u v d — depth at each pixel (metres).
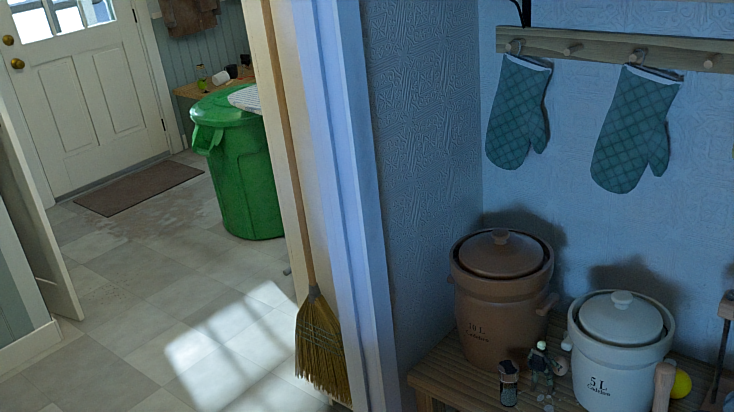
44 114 4.076
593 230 1.749
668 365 1.303
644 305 1.503
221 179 3.415
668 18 1.406
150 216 3.950
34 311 2.799
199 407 2.449
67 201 4.283
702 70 1.388
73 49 4.121
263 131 3.226
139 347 2.813
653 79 1.414
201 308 3.026
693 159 1.497
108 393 2.572
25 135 4.000
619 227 1.695
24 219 2.852
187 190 4.237
